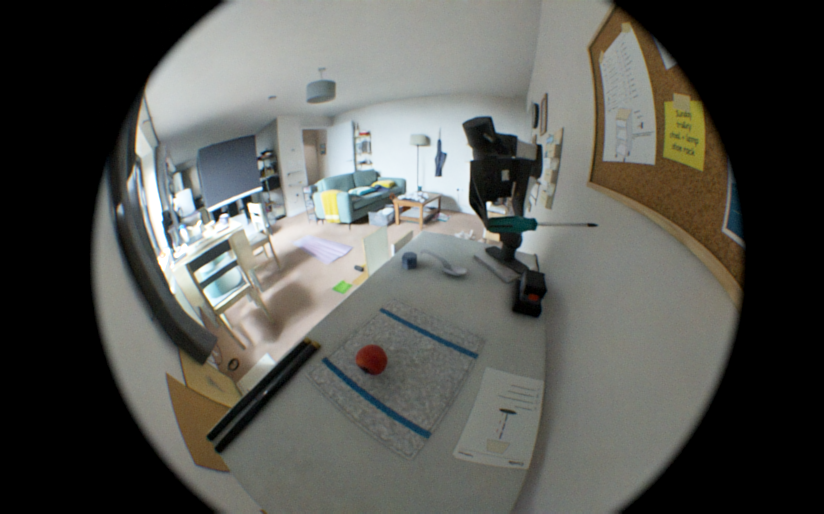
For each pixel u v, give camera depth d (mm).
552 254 647
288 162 3151
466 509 99
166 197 781
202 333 534
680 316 52
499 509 85
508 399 289
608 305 220
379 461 192
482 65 1286
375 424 255
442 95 2602
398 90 2368
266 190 3079
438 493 137
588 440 103
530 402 273
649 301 116
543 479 112
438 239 910
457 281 635
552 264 623
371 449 211
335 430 234
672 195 70
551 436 194
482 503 106
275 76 980
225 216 1186
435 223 3064
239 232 1155
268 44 418
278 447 165
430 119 2956
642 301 131
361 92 2293
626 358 127
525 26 425
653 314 102
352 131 3547
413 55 1196
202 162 1175
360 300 551
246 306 1338
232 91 786
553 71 483
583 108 307
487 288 601
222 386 527
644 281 135
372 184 3757
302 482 117
